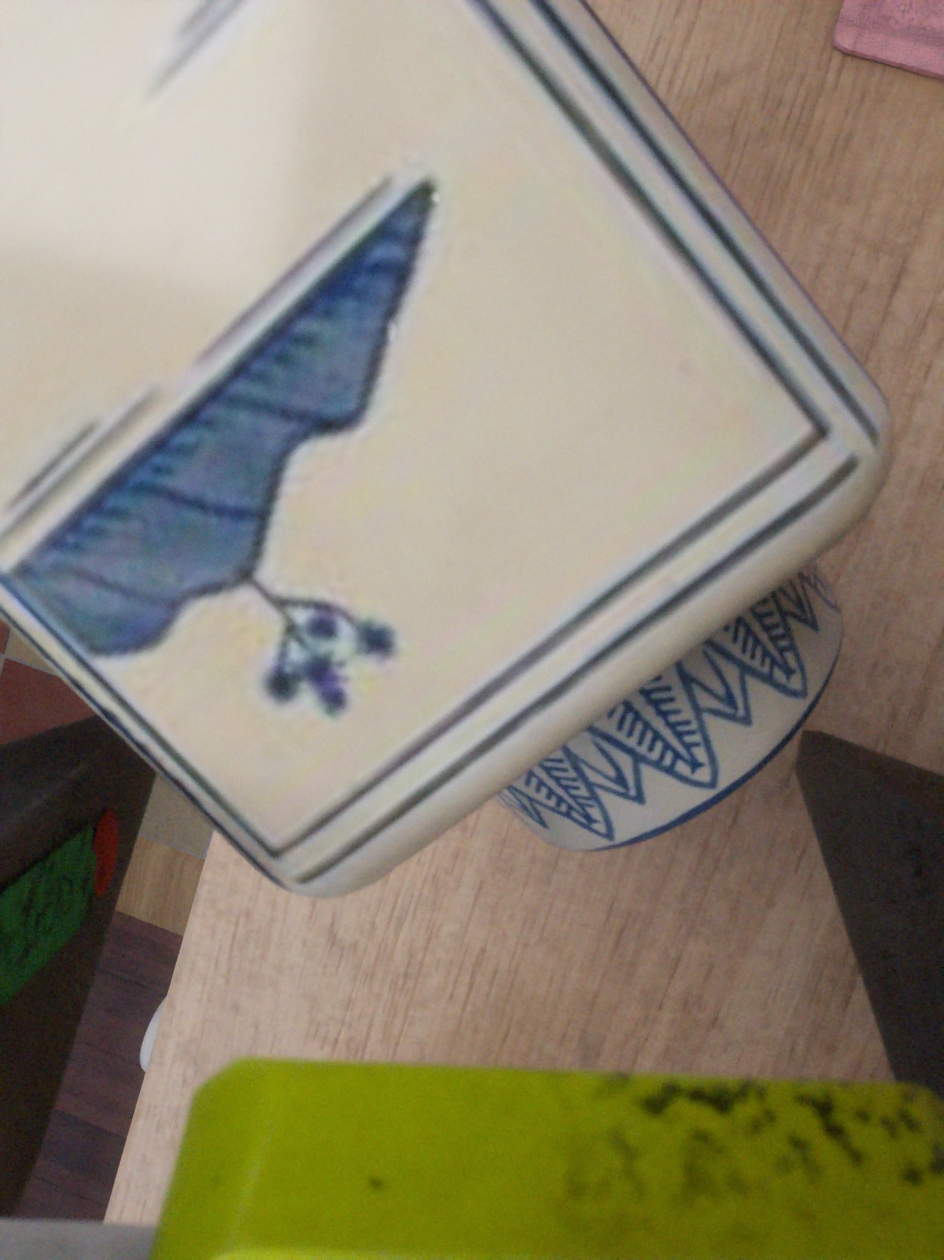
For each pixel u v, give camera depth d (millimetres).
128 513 93
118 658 98
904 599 252
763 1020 268
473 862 277
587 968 275
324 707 99
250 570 95
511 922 277
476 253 85
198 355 88
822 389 90
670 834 267
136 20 80
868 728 256
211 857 290
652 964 272
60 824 98
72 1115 1294
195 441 91
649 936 271
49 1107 99
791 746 260
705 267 86
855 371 93
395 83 81
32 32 81
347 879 107
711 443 89
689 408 88
